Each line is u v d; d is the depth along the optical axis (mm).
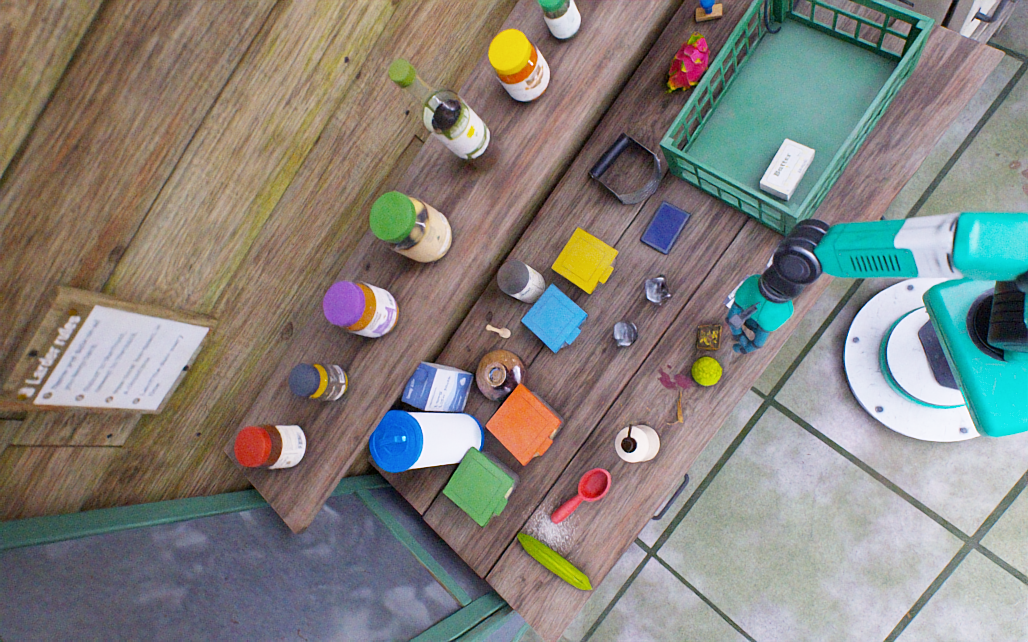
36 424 866
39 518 914
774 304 1033
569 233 1505
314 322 1121
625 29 982
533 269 1526
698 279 1383
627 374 1412
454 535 1509
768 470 2069
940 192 1997
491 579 1462
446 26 1006
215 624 961
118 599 893
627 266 1444
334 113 945
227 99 803
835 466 2001
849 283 2056
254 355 1110
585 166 1513
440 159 1071
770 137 1361
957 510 1873
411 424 1245
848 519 1970
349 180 1041
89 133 700
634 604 2162
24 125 643
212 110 797
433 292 1042
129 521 1017
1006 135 1954
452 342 1579
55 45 624
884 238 833
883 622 1902
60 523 929
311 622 1092
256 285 1023
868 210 1281
